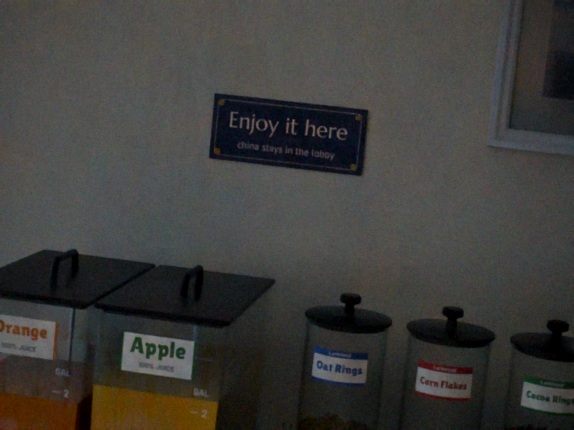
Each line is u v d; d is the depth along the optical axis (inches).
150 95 89.82
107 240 91.48
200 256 90.50
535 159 85.99
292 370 90.31
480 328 78.49
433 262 87.86
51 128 91.26
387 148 87.52
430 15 86.09
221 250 90.20
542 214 86.31
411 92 86.85
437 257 87.78
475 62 85.94
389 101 87.15
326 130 87.90
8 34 91.02
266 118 88.49
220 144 89.21
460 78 86.21
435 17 86.05
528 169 86.14
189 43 88.97
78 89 90.62
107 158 90.82
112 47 89.89
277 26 87.84
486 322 87.71
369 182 87.98
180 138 89.80
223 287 82.67
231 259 90.15
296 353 90.13
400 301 88.52
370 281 88.71
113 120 90.45
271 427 90.79
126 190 90.85
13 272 80.85
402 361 88.96
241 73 88.60
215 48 88.71
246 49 88.36
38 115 91.31
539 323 87.13
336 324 76.31
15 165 92.00
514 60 84.46
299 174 88.71
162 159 90.18
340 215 88.55
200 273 82.40
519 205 86.49
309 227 89.00
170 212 90.50
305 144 88.24
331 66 87.54
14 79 91.31
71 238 91.91
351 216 88.44
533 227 86.50
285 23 87.73
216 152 89.23
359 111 87.39
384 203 87.97
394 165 87.57
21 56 91.04
